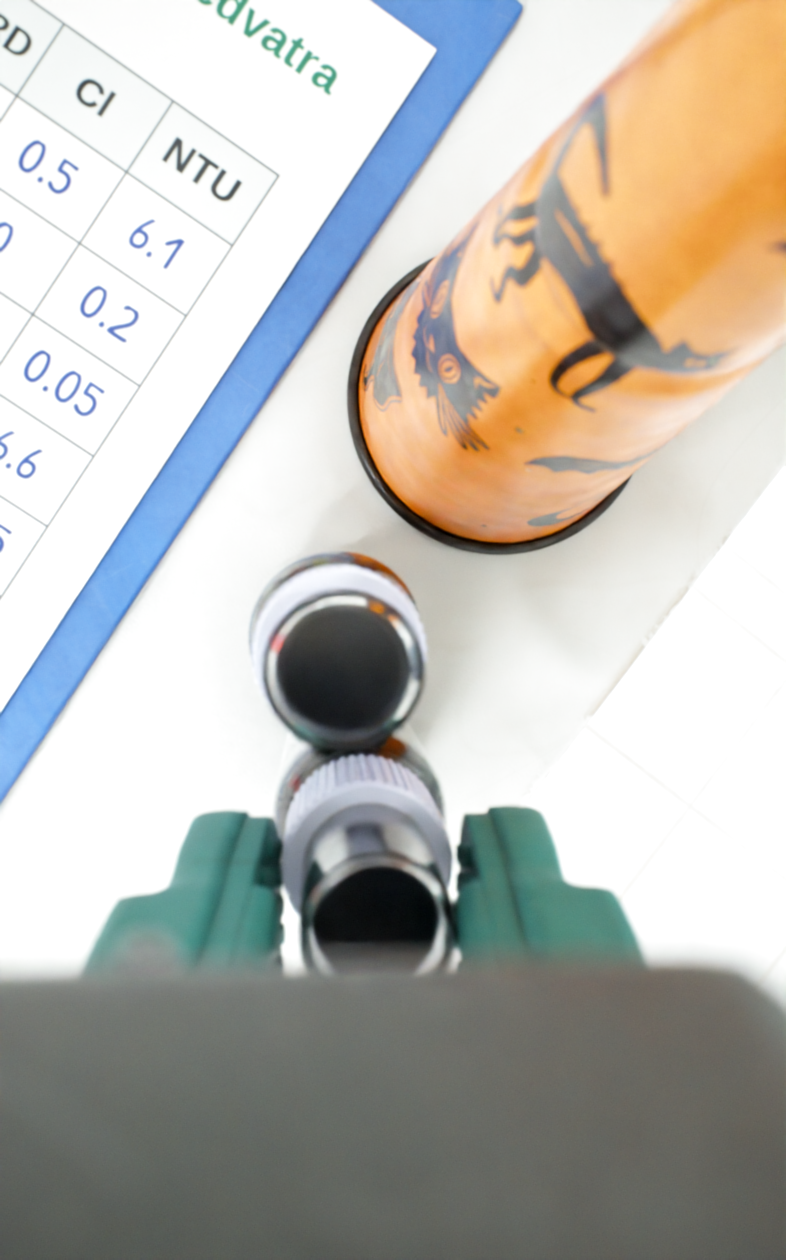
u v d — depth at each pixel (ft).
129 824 0.668
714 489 0.690
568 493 0.512
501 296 0.362
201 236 0.636
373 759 0.449
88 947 0.670
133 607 0.660
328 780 0.426
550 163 0.311
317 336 0.660
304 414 0.662
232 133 0.634
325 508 0.667
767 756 3.726
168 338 0.638
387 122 0.642
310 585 0.394
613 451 0.425
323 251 0.647
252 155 0.636
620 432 0.394
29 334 0.631
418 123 0.648
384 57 0.640
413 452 0.566
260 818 0.390
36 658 0.646
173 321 0.638
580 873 3.689
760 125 0.208
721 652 3.687
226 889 0.330
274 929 0.318
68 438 0.636
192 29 0.629
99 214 0.630
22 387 0.632
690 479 0.688
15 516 0.636
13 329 0.630
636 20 0.666
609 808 3.684
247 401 0.648
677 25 0.230
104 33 0.624
